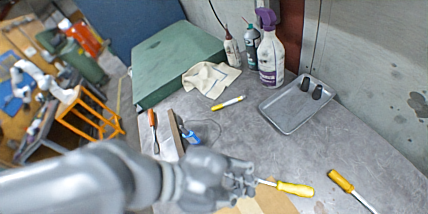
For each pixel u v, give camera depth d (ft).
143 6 3.993
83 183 0.355
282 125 1.394
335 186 0.941
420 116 0.603
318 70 1.421
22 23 5.596
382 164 0.863
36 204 0.258
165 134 1.857
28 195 0.253
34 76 3.530
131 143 6.020
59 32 8.117
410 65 0.576
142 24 4.310
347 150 1.061
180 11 4.605
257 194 1.110
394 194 0.695
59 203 0.298
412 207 0.568
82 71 9.629
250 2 1.744
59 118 4.296
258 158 1.313
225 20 2.665
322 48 1.222
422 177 0.631
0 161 2.854
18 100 4.468
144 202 0.507
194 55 2.499
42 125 4.048
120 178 0.411
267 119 1.533
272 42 1.352
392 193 0.707
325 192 0.946
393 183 0.741
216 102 1.922
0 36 4.055
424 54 0.467
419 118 0.618
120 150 0.506
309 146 1.215
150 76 2.557
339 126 1.211
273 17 1.159
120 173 0.424
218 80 2.046
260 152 1.342
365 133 1.070
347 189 0.849
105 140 0.532
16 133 3.896
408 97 0.662
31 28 6.503
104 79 12.283
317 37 1.204
